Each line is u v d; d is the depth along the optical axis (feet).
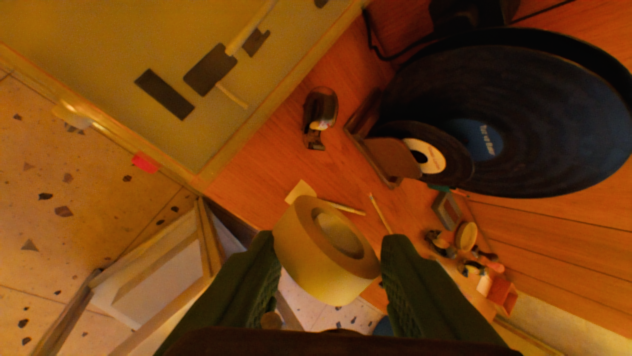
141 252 2.676
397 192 1.744
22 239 2.485
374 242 1.694
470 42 0.833
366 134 1.347
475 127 1.005
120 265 2.606
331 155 1.371
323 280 0.286
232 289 0.223
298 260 0.293
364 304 5.659
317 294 0.293
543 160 0.934
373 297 1.787
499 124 0.923
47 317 2.685
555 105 0.745
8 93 2.284
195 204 3.030
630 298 1.984
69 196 2.626
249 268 0.258
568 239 1.855
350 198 1.504
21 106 2.340
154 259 2.741
